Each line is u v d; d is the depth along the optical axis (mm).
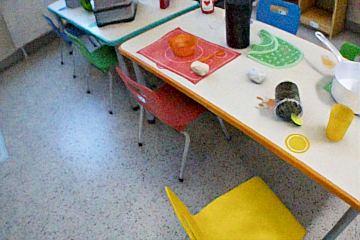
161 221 1114
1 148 1532
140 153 1396
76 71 2050
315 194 1099
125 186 1261
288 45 1055
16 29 2139
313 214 1032
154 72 1037
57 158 1429
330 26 1969
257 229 762
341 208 1021
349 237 916
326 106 791
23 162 1431
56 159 1424
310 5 2200
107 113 1646
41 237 1084
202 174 1264
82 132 1554
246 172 1240
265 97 852
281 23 1445
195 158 1335
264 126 767
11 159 1457
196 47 1110
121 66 1409
